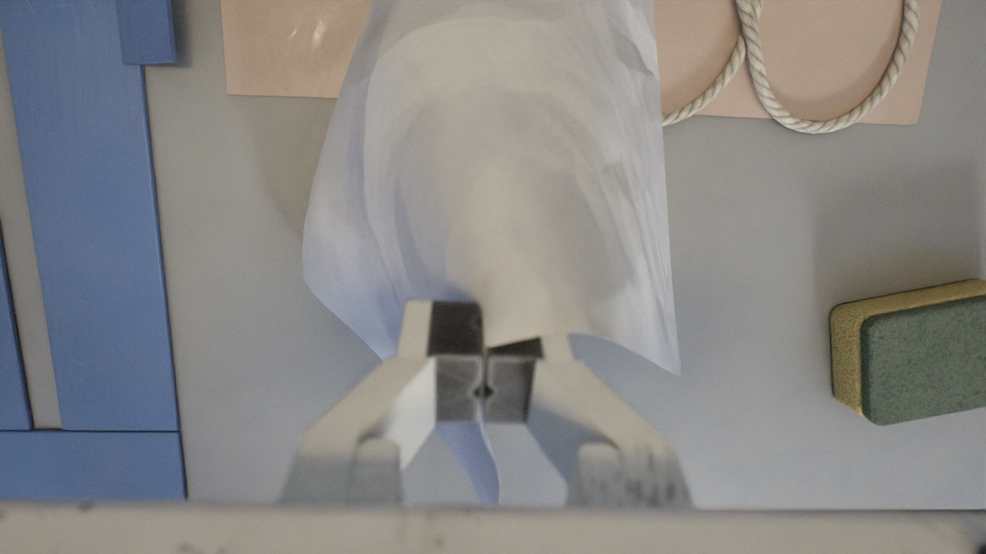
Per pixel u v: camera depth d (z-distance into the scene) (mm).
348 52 262
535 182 113
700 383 308
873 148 283
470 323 91
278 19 258
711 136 279
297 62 263
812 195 287
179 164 272
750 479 323
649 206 193
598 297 106
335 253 233
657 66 247
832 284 298
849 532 54
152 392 293
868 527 55
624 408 76
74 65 257
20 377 290
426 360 83
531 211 106
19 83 257
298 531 51
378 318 226
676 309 298
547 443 89
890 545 53
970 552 53
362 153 185
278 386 299
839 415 316
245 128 269
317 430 69
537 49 153
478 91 132
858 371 286
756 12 259
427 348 86
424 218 129
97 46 255
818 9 265
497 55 144
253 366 296
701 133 278
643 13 245
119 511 52
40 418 298
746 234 290
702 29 265
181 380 297
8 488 303
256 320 291
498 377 87
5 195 272
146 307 283
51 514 51
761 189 285
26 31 253
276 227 281
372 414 72
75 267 277
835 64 272
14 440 296
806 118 277
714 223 289
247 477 311
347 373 299
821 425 317
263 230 281
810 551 52
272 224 280
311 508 54
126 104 261
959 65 275
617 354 303
